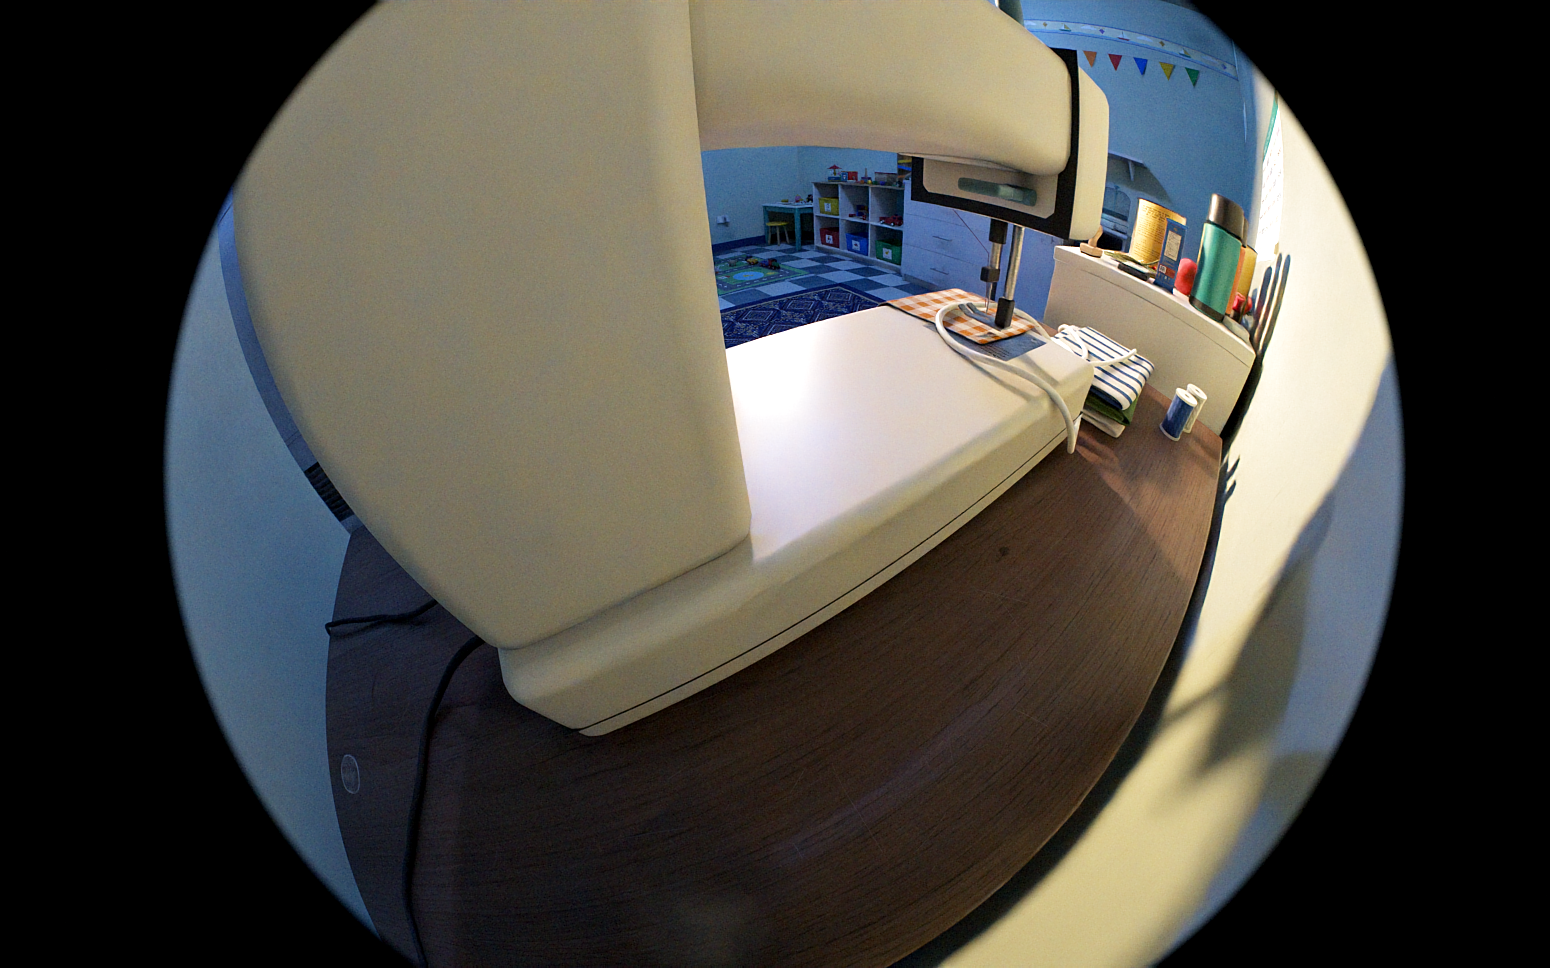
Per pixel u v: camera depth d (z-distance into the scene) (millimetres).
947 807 117
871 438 177
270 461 159
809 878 99
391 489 56
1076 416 259
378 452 51
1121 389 281
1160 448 273
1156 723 118
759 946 72
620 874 95
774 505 151
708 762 142
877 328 269
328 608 215
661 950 65
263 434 147
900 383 212
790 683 171
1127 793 89
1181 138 762
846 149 3209
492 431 67
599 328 70
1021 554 212
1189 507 216
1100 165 134
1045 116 100
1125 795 89
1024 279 2079
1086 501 237
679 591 125
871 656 178
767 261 3418
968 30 62
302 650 140
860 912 84
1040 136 107
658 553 115
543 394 70
